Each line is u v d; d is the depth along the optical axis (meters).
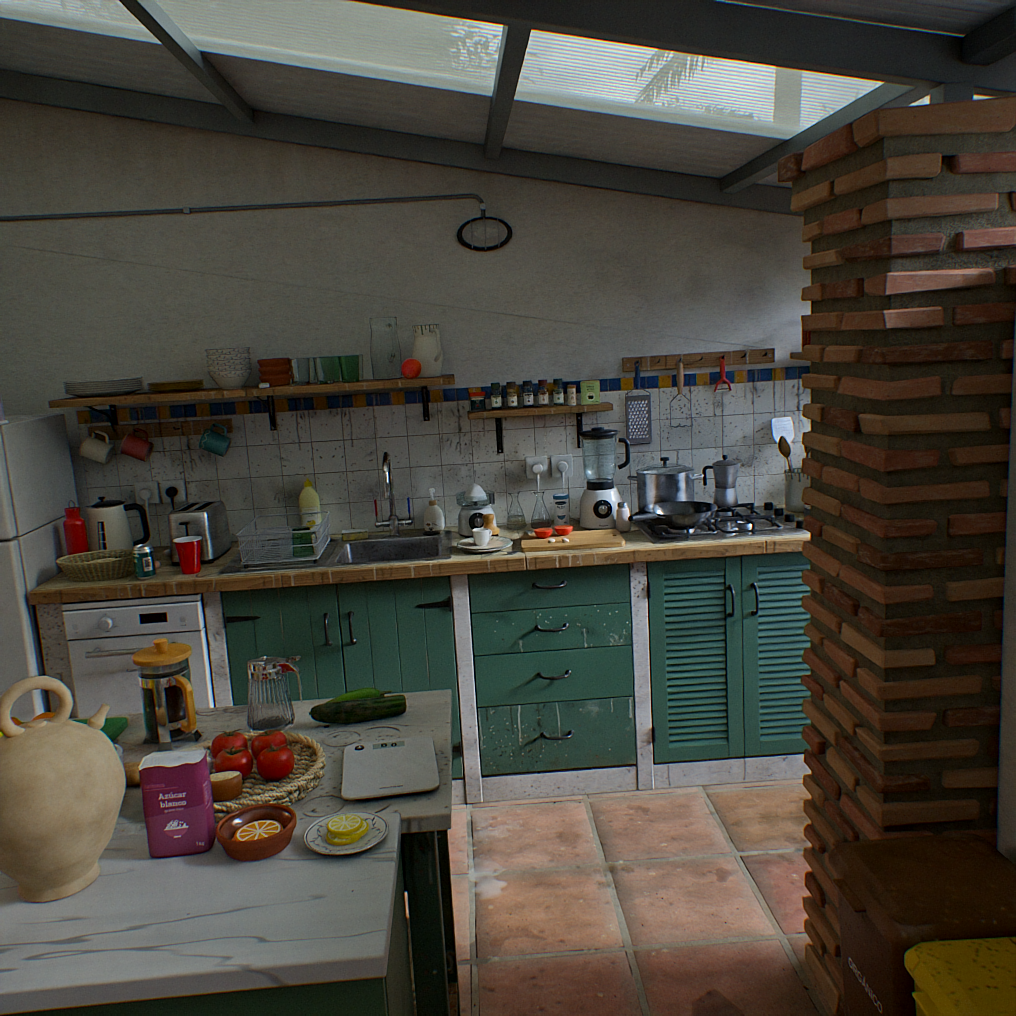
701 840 3.142
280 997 1.233
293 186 3.612
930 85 1.950
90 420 3.725
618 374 3.798
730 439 3.858
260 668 1.957
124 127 3.548
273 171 3.599
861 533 2.019
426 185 3.634
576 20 1.870
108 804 1.382
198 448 3.762
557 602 3.348
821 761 2.351
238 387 3.592
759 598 3.386
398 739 1.863
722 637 3.404
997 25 1.793
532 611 3.349
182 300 3.667
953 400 1.860
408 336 3.732
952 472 1.886
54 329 3.665
